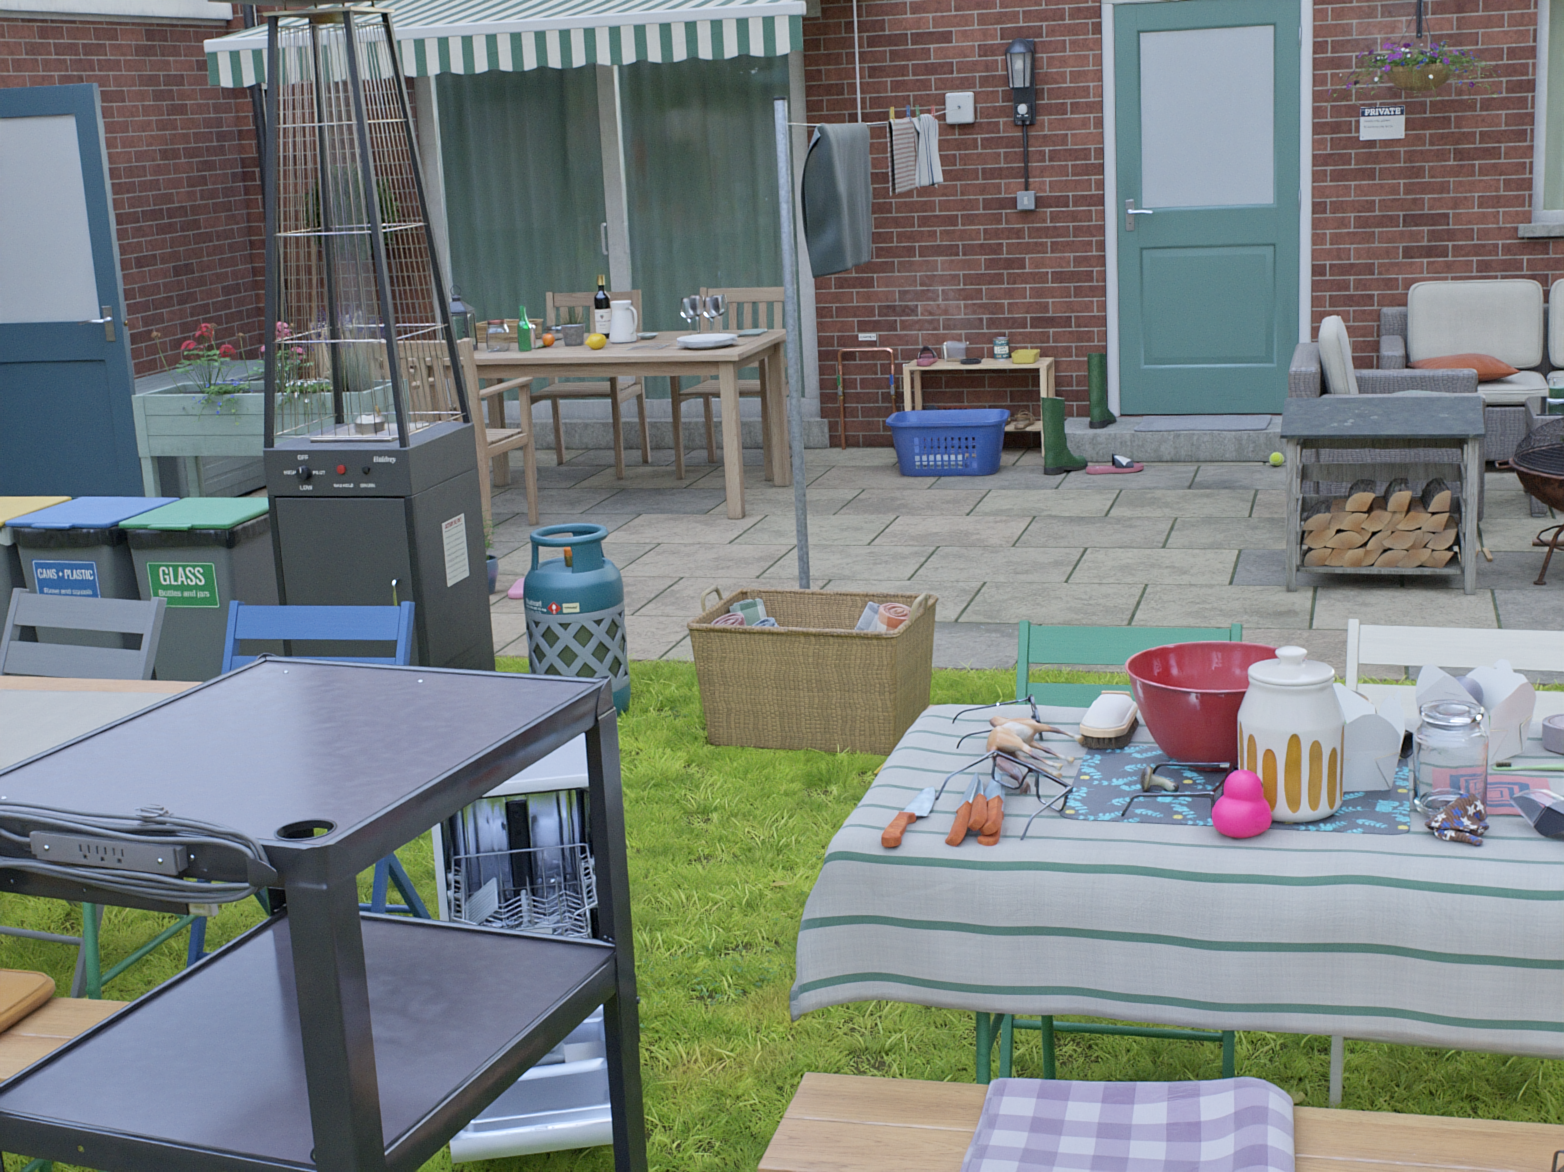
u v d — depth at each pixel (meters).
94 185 8.719
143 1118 2.412
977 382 10.505
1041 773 3.014
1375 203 9.785
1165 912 2.778
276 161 5.765
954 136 10.252
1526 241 9.642
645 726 6.008
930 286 10.458
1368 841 2.829
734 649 5.767
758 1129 3.650
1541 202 9.651
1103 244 10.175
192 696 2.782
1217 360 10.197
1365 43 9.636
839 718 5.723
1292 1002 2.753
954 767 3.230
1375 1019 2.728
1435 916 2.678
